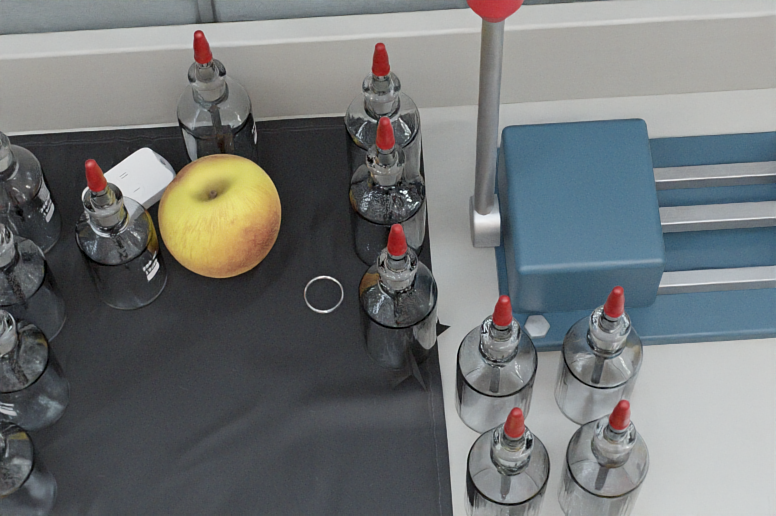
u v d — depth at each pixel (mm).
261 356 1036
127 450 1010
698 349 1035
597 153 1009
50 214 1043
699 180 1061
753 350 1034
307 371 1031
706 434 1011
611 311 905
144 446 1011
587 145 1012
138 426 1017
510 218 996
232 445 1011
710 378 1027
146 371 1032
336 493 997
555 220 990
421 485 998
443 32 1032
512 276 1002
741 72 1093
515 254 984
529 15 1036
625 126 1017
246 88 1075
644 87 1103
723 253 1049
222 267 1018
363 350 1037
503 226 1046
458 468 1004
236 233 1002
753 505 992
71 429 1016
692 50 1066
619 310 904
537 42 1047
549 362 1033
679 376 1028
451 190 1085
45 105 1079
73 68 1043
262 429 1015
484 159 960
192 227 1002
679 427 1013
